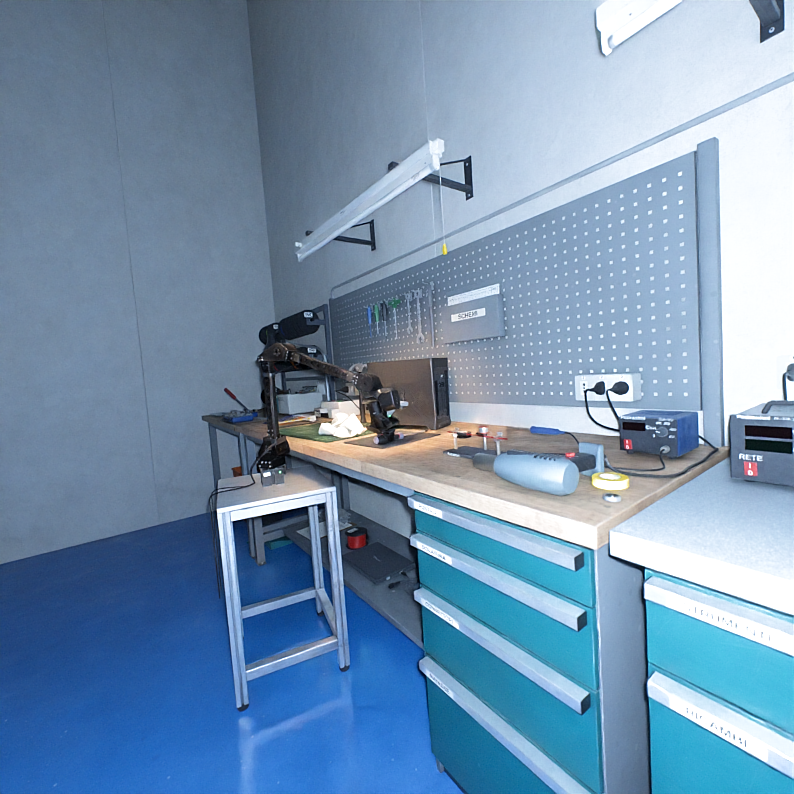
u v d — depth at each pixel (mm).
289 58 3101
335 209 2742
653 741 624
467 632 909
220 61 3595
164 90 3335
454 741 1035
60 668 1675
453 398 1864
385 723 1304
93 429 3070
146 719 1386
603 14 865
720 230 1070
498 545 847
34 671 1668
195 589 2242
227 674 1572
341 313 2661
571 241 1332
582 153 1347
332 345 2841
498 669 882
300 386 3547
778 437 725
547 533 699
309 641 1733
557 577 737
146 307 3271
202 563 2560
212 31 3553
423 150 1364
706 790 570
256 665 1420
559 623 743
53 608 2149
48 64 2898
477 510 833
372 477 1256
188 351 3459
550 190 1437
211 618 1954
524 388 1539
